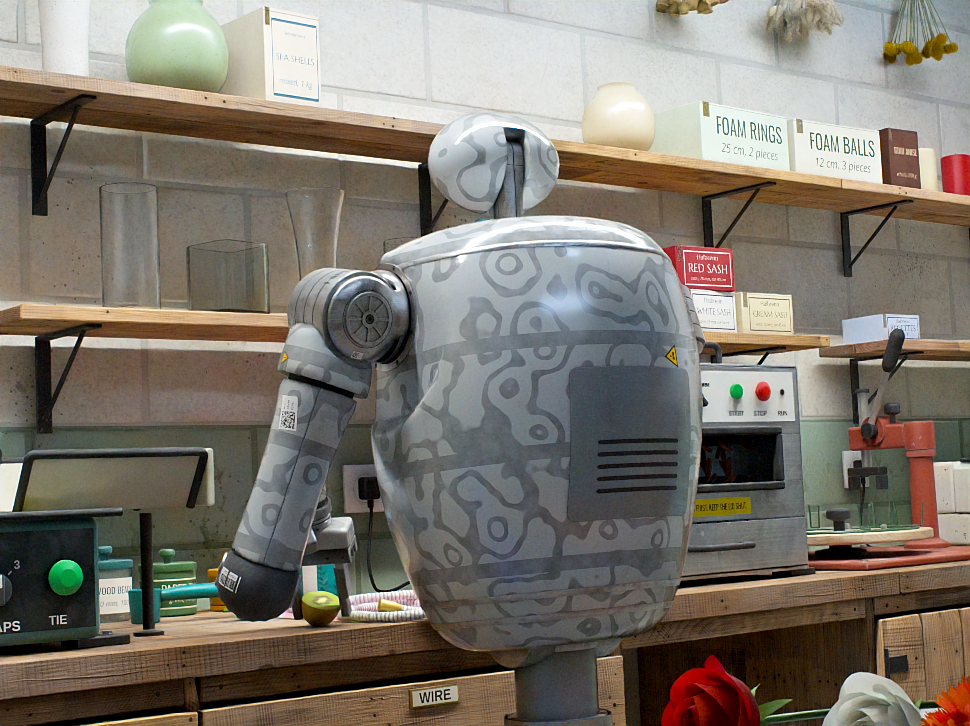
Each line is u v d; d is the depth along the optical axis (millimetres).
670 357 1828
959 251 4049
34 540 1904
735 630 2558
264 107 2545
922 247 3954
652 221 3379
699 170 3166
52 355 2524
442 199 3036
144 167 2654
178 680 1950
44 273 2527
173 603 2458
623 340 1783
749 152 3274
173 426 2645
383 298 1793
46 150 2527
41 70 2316
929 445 3308
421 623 2158
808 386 3639
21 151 2522
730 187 3363
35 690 1817
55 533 1921
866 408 3443
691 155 3201
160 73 2496
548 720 1846
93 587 1945
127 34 2656
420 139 2783
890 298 3856
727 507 2680
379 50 2975
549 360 1745
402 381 1831
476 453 1748
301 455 1779
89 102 2403
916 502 3311
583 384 1749
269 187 2800
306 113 2594
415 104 3019
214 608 2531
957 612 2895
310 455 1781
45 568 1909
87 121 2544
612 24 3358
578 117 3273
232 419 2713
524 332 1748
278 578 1783
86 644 1954
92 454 1956
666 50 3453
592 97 3302
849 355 3614
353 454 2859
